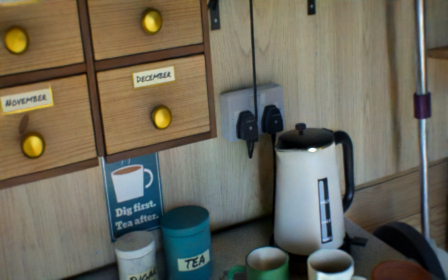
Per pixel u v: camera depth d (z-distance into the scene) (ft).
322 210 3.175
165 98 2.646
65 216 3.373
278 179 3.297
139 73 2.564
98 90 2.507
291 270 3.252
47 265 3.382
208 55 2.716
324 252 2.850
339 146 4.214
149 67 2.582
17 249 3.283
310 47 3.927
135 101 2.583
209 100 2.765
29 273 3.342
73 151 2.499
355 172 4.334
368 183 4.771
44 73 2.391
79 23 2.467
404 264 3.109
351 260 2.718
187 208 3.426
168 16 2.575
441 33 4.458
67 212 3.374
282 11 3.771
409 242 4.200
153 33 2.466
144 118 2.618
